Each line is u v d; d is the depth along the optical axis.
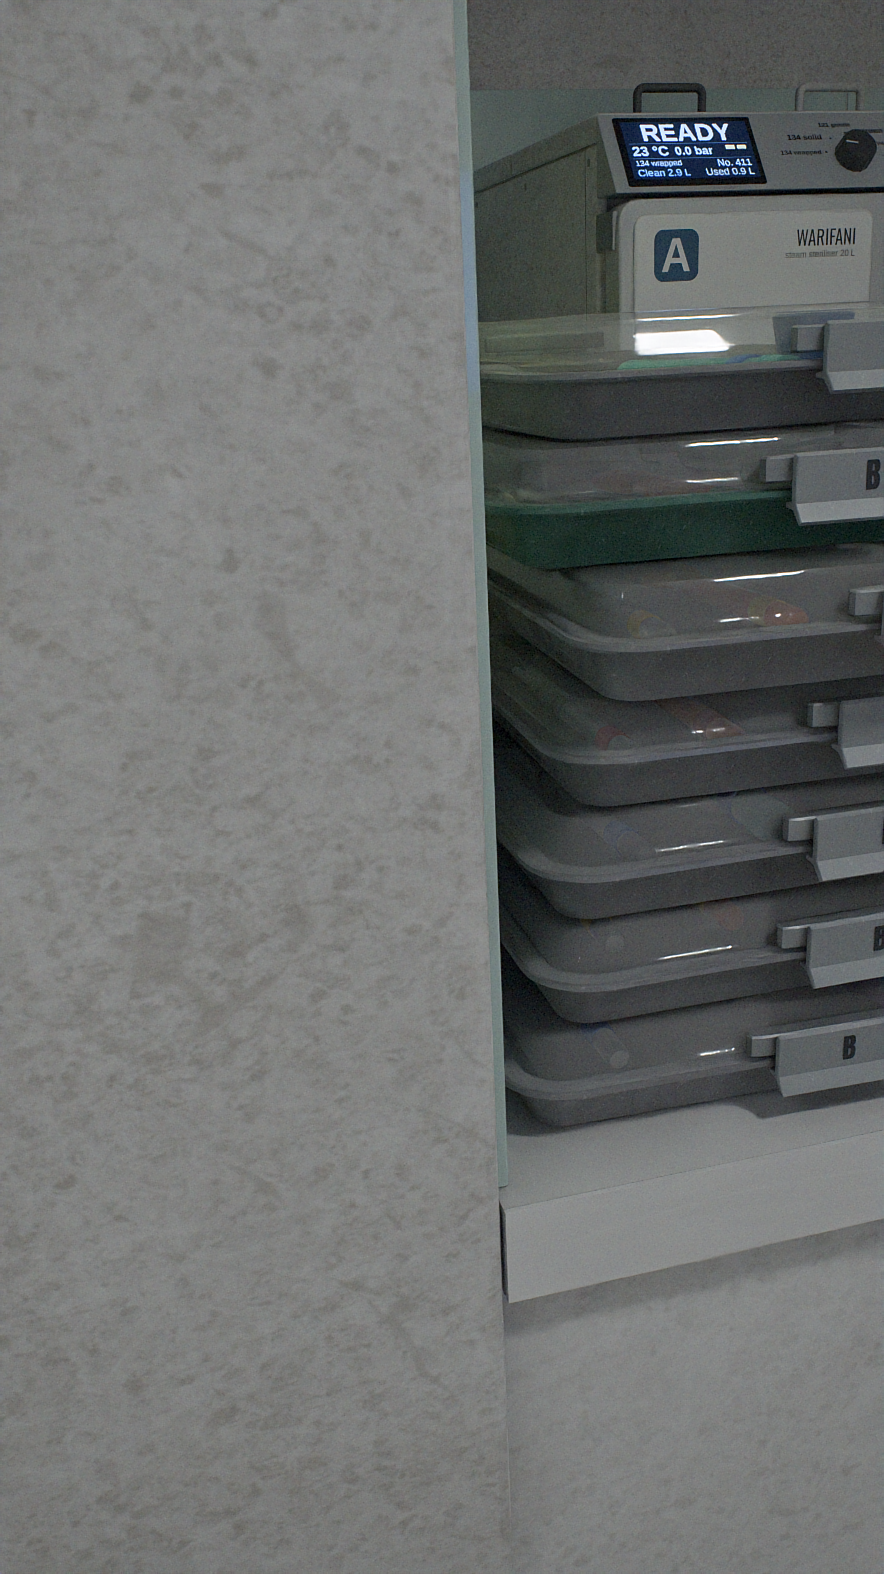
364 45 0.303
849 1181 0.453
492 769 0.382
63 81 0.290
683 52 1.931
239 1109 0.382
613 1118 0.466
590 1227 0.430
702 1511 0.506
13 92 0.288
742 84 1.967
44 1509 0.409
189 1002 0.368
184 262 0.308
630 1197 0.430
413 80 0.308
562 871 0.428
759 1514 0.515
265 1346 0.411
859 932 0.447
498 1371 0.439
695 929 0.509
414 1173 0.405
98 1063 0.366
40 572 0.321
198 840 0.353
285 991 0.374
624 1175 0.435
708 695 0.541
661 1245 0.440
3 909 0.345
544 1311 0.454
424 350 0.328
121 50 0.291
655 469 0.656
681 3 1.909
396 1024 0.387
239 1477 0.425
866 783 0.545
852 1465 0.520
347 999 0.380
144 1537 0.422
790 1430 0.504
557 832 0.508
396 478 0.337
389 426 0.332
